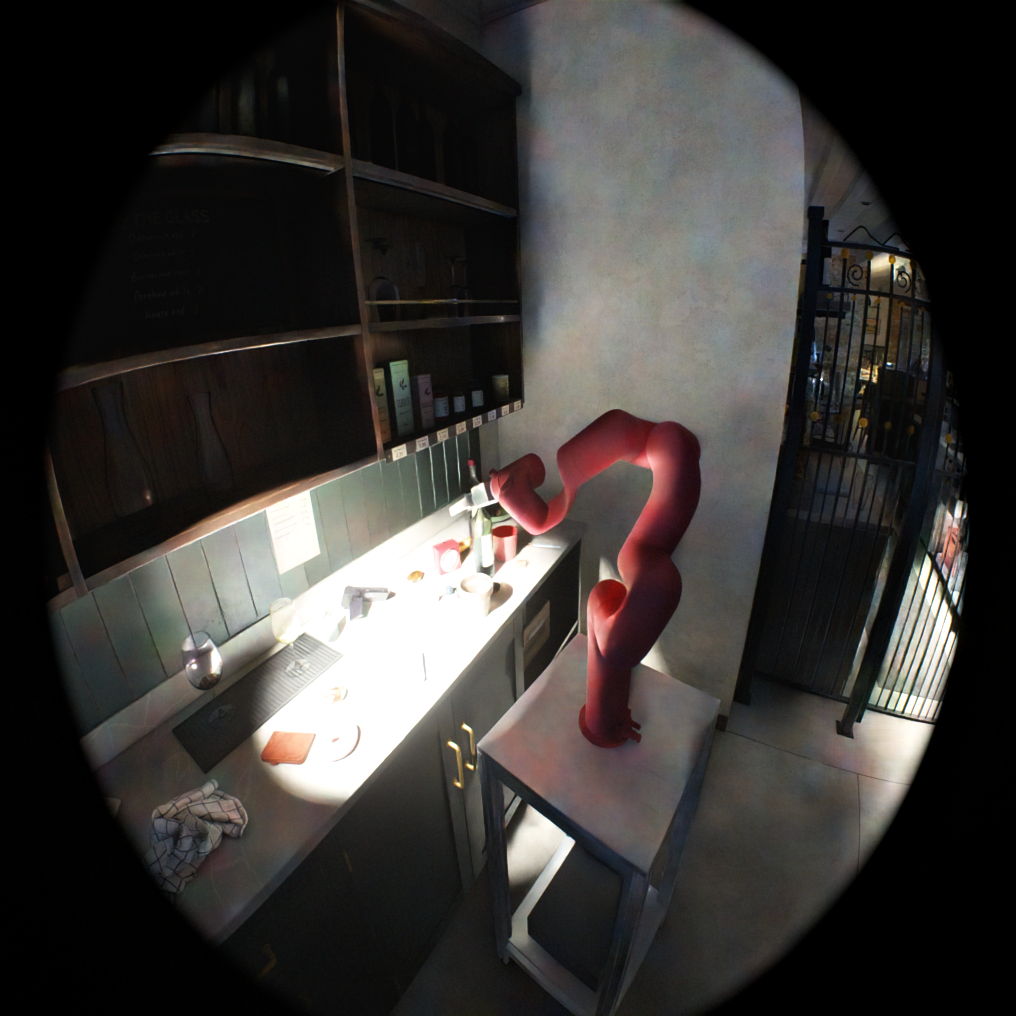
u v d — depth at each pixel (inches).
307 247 42.81
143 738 36.02
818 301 64.68
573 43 57.13
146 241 31.01
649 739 35.13
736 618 71.24
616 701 33.74
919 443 55.37
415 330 62.58
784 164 48.43
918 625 95.31
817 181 118.34
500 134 60.06
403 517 65.87
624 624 28.16
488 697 51.36
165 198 31.48
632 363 68.60
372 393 44.25
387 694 41.70
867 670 67.98
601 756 34.10
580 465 32.79
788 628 82.76
